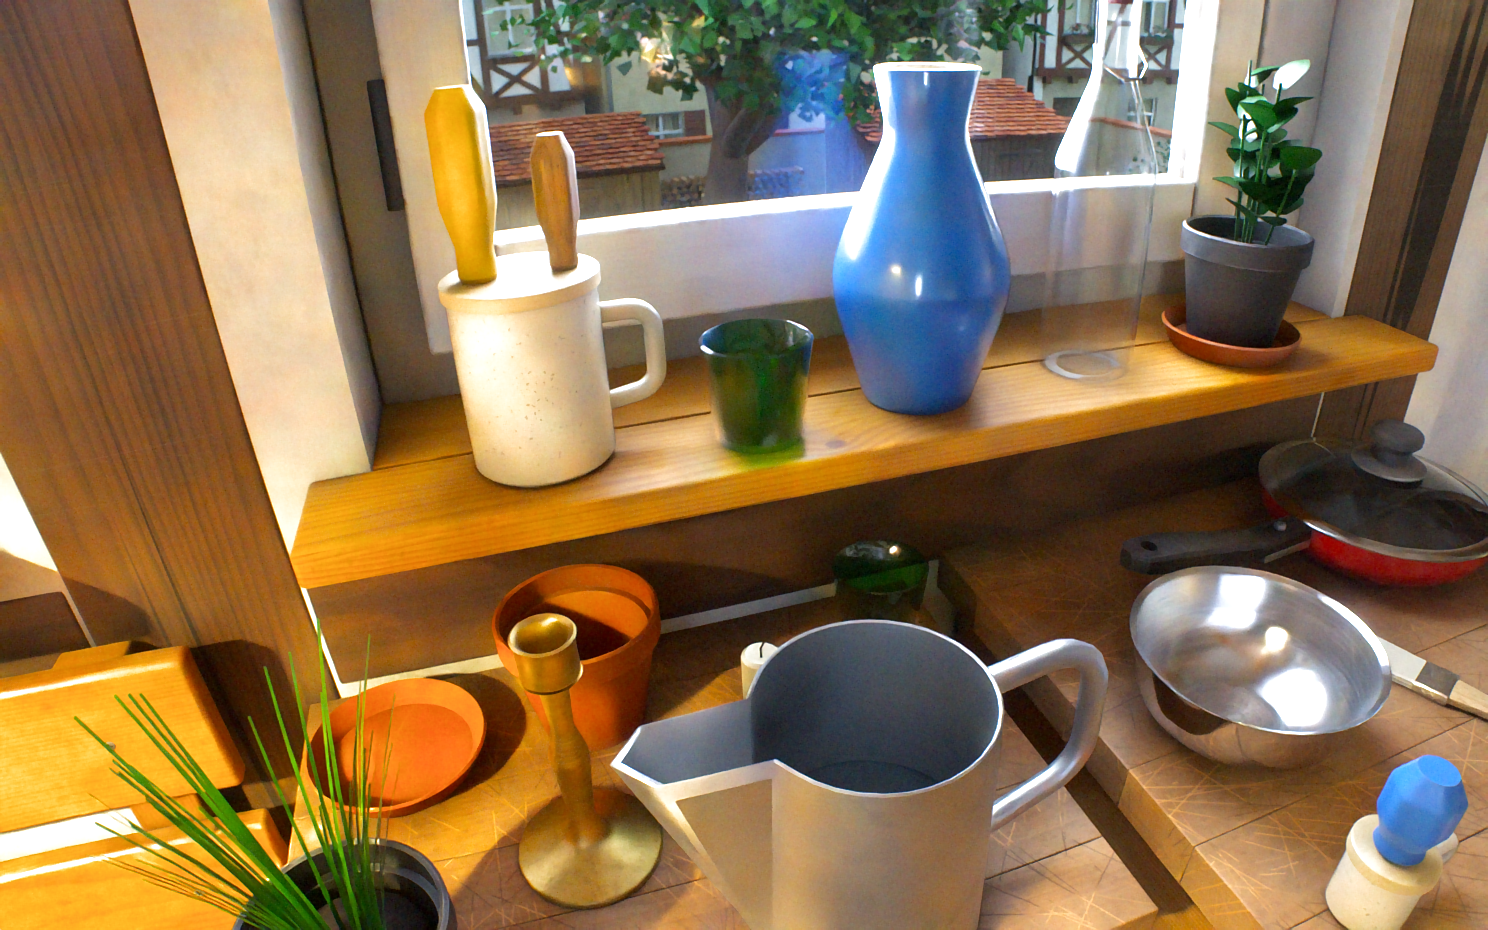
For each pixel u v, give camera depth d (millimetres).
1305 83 691
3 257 412
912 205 511
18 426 450
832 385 623
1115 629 617
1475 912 397
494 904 456
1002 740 556
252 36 409
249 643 558
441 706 588
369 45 512
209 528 515
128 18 386
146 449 481
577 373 487
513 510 487
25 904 542
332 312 488
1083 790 613
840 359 666
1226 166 704
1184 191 702
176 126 415
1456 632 587
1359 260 723
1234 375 626
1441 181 714
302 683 584
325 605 564
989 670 399
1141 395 598
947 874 370
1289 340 659
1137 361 652
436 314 563
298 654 574
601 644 605
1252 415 763
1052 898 450
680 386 630
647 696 578
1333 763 491
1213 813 468
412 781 527
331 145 531
